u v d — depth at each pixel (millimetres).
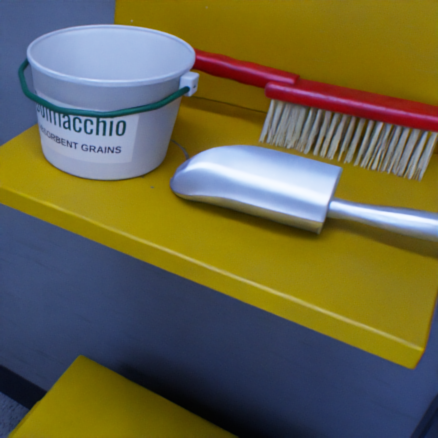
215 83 677
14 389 1323
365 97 545
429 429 664
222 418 963
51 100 516
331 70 596
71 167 548
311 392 827
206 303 865
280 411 879
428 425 663
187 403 997
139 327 978
